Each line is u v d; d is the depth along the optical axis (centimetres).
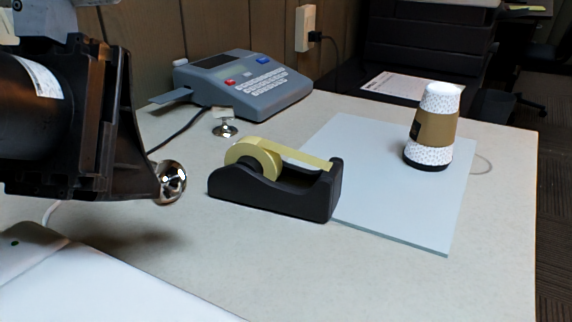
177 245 40.7
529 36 345.6
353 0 147.9
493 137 64.2
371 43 151.7
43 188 24.5
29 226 31.4
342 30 146.0
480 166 56.2
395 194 49.2
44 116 21.9
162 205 34.5
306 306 34.6
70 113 23.3
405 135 63.6
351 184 50.9
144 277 27.2
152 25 68.7
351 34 155.4
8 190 25.4
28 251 29.1
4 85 20.1
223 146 59.3
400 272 38.4
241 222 44.1
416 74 143.2
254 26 95.6
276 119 68.2
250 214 45.4
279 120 67.9
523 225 45.1
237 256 39.6
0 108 20.0
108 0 23.9
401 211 46.3
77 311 24.7
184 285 36.3
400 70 146.9
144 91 70.8
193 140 60.6
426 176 53.1
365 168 54.4
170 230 42.7
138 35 66.7
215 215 45.1
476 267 39.3
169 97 66.9
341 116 69.5
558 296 154.3
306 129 65.1
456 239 42.7
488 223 45.2
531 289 37.2
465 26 135.1
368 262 39.4
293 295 35.6
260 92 67.8
